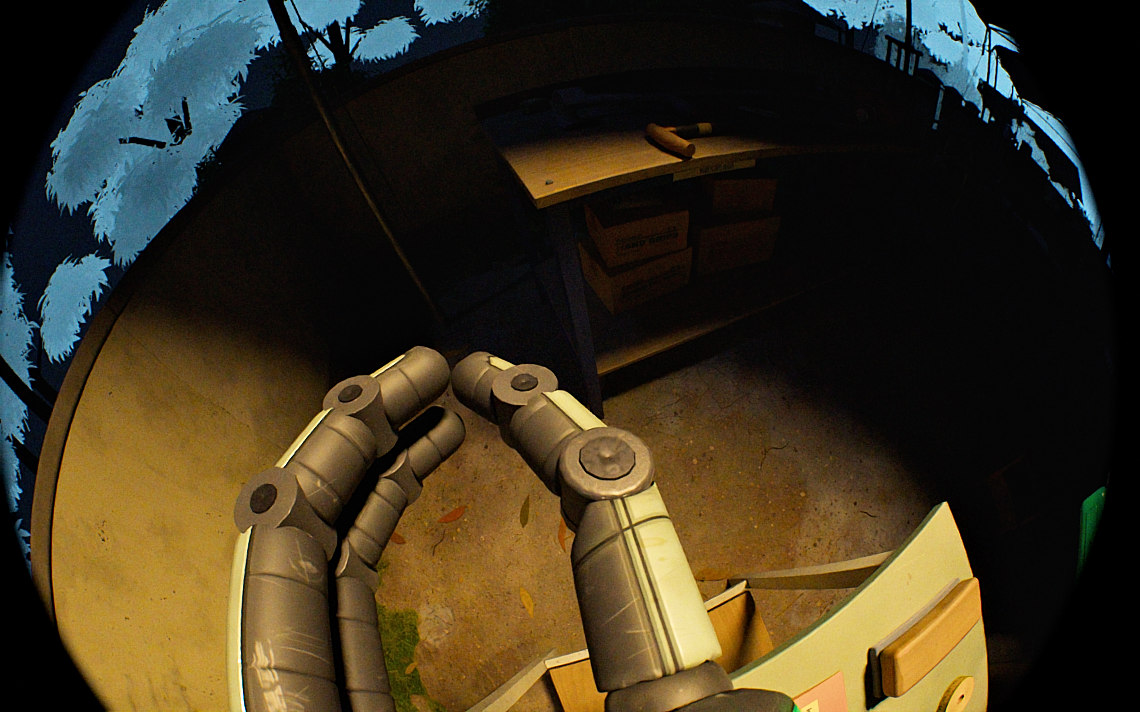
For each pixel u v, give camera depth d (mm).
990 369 755
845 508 770
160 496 355
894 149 501
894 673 88
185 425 498
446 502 1057
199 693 170
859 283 1215
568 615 803
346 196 1488
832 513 777
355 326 1655
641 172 471
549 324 1399
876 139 512
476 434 1181
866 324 1094
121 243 3487
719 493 912
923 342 967
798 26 1114
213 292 691
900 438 814
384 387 79
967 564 117
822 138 501
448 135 1452
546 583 866
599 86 835
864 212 1439
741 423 1014
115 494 229
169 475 402
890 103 565
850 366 1018
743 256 1064
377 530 74
